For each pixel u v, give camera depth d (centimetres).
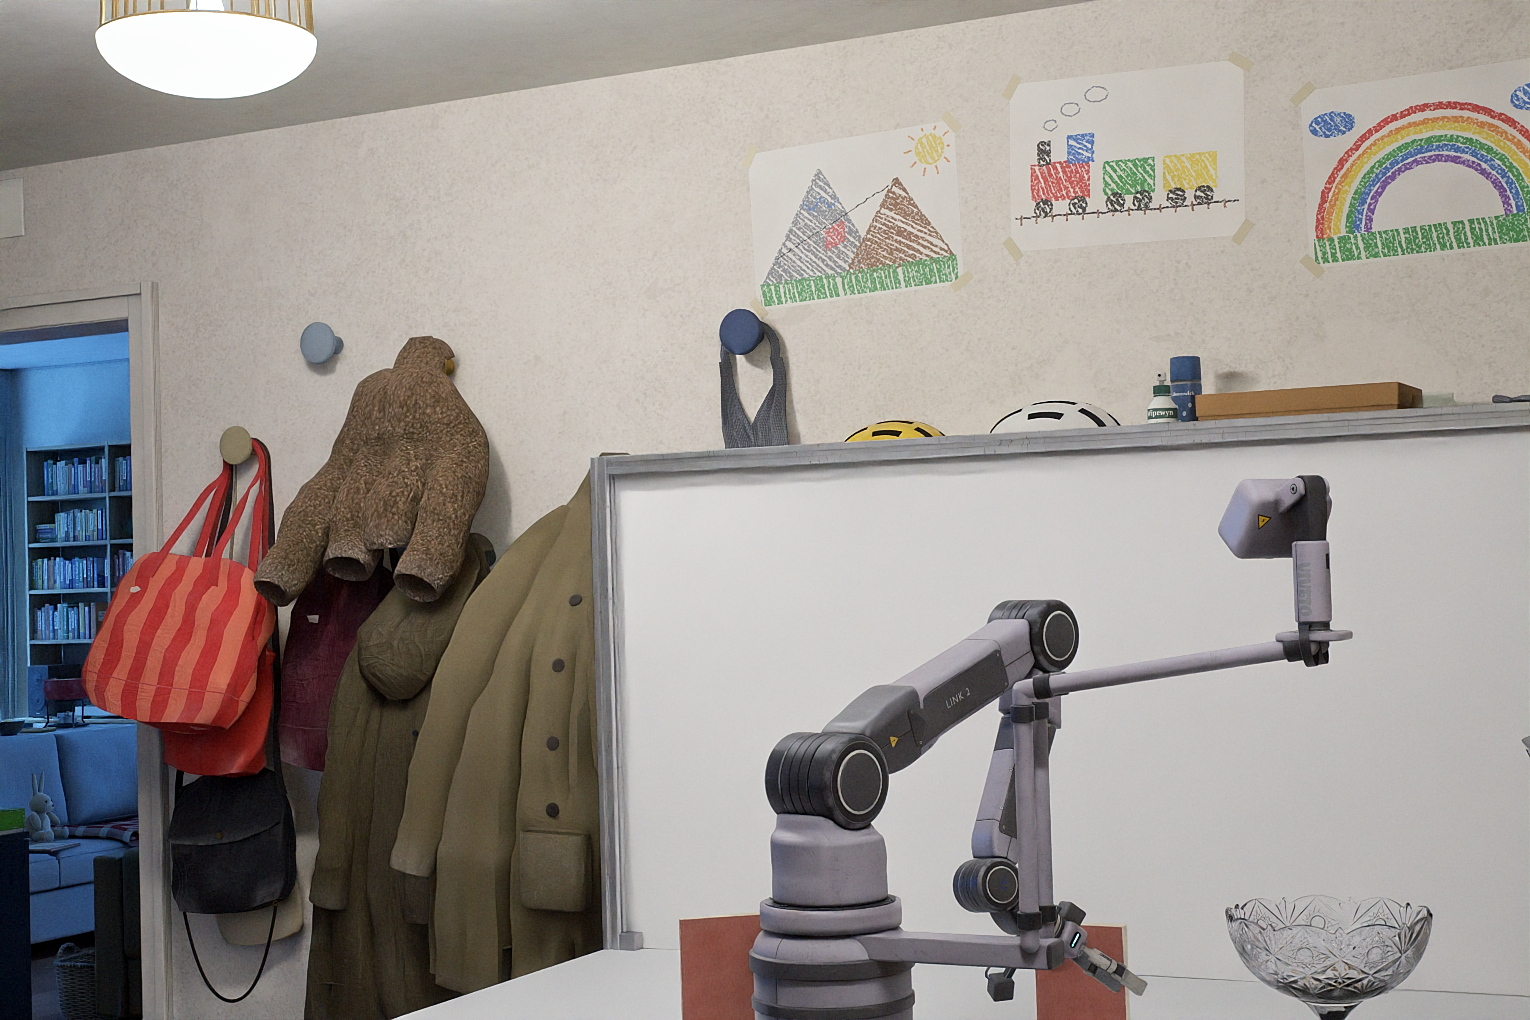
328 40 390.0
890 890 334.1
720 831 347.1
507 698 383.7
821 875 214.4
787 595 342.6
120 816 994.3
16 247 497.1
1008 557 326.6
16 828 590.6
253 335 464.5
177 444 473.9
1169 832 315.2
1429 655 299.6
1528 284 344.5
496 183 436.1
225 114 447.7
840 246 400.4
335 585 441.2
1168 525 316.0
